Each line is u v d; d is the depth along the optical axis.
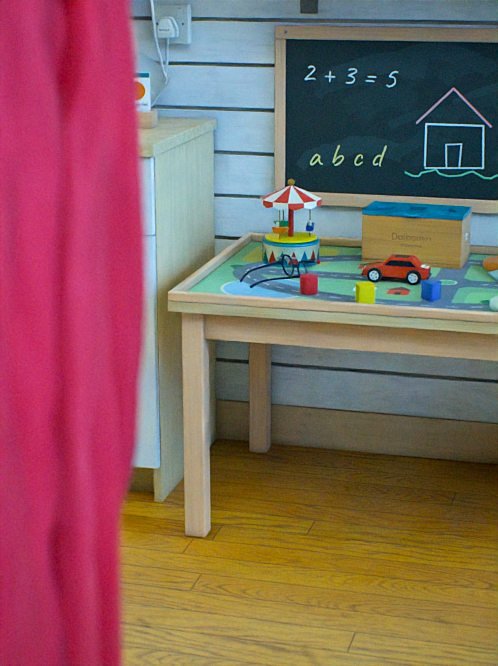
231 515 2.928
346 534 2.834
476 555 2.736
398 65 3.019
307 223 2.987
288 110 3.110
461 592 2.582
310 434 3.308
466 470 3.172
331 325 2.633
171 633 2.432
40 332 0.793
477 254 3.065
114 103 0.894
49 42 0.792
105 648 0.946
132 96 0.911
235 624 2.463
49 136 0.781
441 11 2.975
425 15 2.986
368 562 2.707
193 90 3.167
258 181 3.183
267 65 3.118
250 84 3.128
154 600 2.553
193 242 3.082
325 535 2.829
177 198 2.949
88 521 0.862
